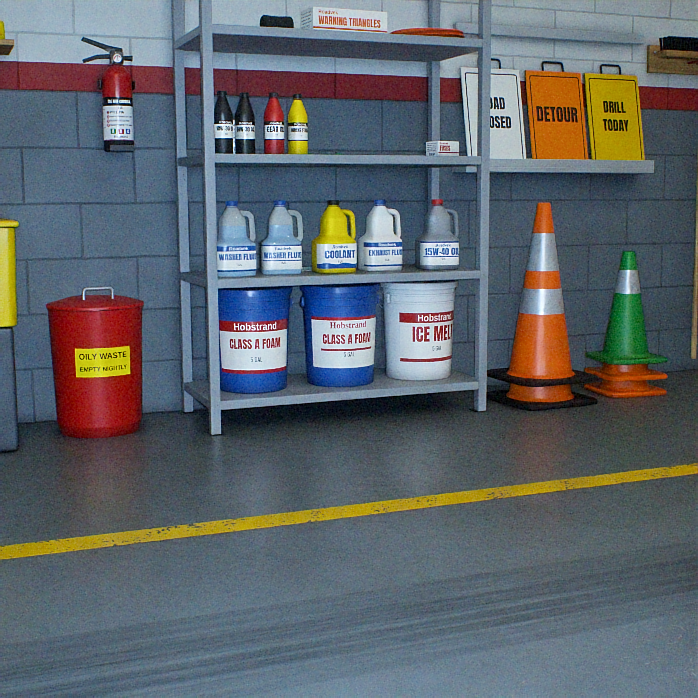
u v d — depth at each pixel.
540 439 3.647
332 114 4.231
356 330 3.963
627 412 4.090
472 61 4.426
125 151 3.862
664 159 4.848
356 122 4.273
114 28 3.877
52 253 3.904
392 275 3.910
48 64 3.809
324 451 3.492
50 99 3.828
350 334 3.957
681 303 4.992
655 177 4.843
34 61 3.790
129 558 2.465
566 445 3.557
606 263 4.806
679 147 4.870
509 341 4.673
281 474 3.206
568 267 4.734
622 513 2.793
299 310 4.291
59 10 3.798
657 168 4.840
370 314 4.001
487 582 2.301
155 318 4.078
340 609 2.155
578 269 4.755
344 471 3.237
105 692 1.795
